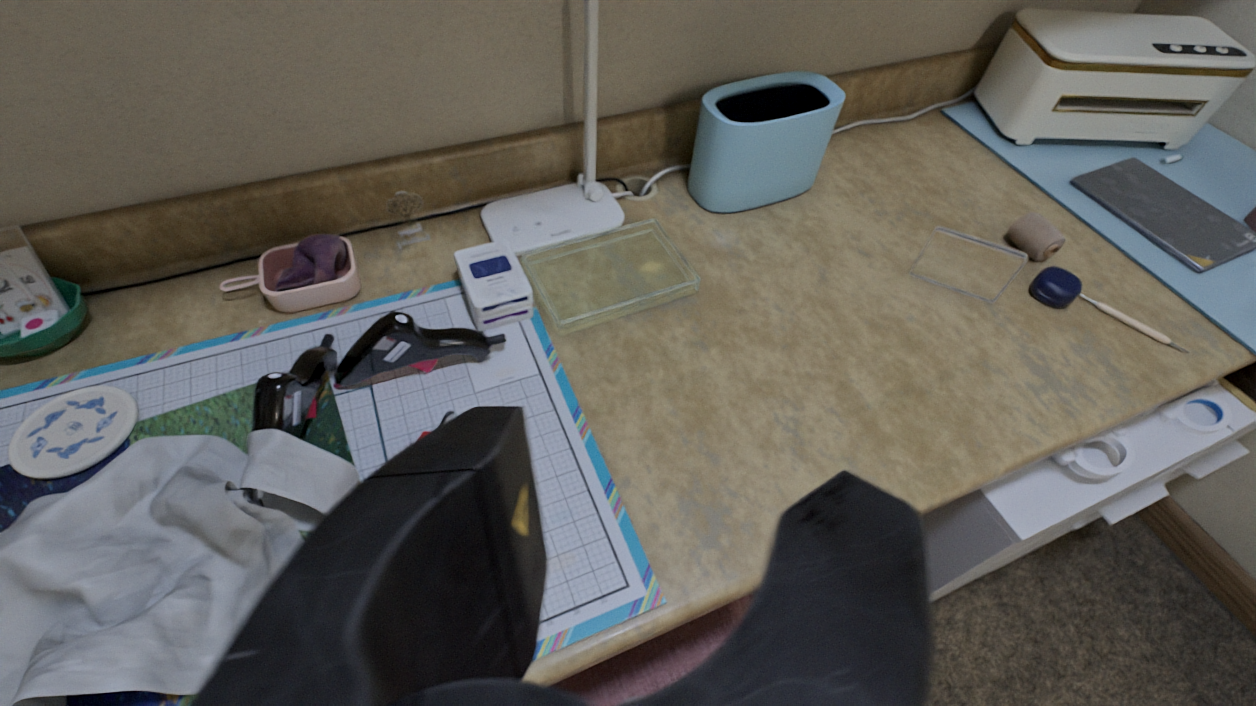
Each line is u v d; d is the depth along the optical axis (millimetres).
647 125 869
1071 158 995
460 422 135
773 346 724
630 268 791
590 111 756
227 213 720
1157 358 746
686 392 676
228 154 690
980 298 793
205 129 661
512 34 715
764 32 853
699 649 795
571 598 529
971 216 897
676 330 731
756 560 565
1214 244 864
